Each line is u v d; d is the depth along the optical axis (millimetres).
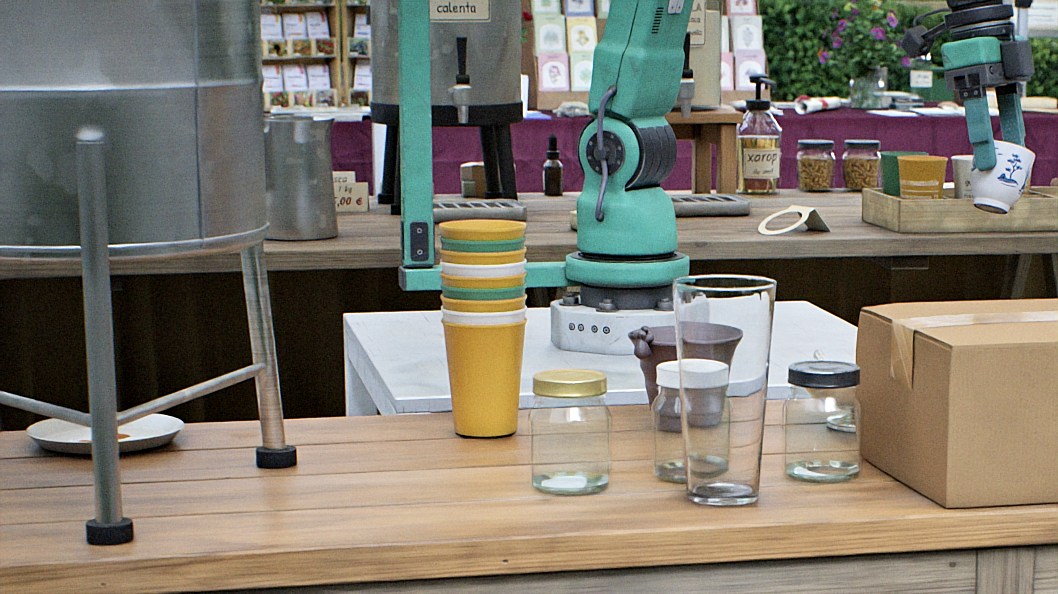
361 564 1726
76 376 3963
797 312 2932
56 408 1748
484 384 2079
